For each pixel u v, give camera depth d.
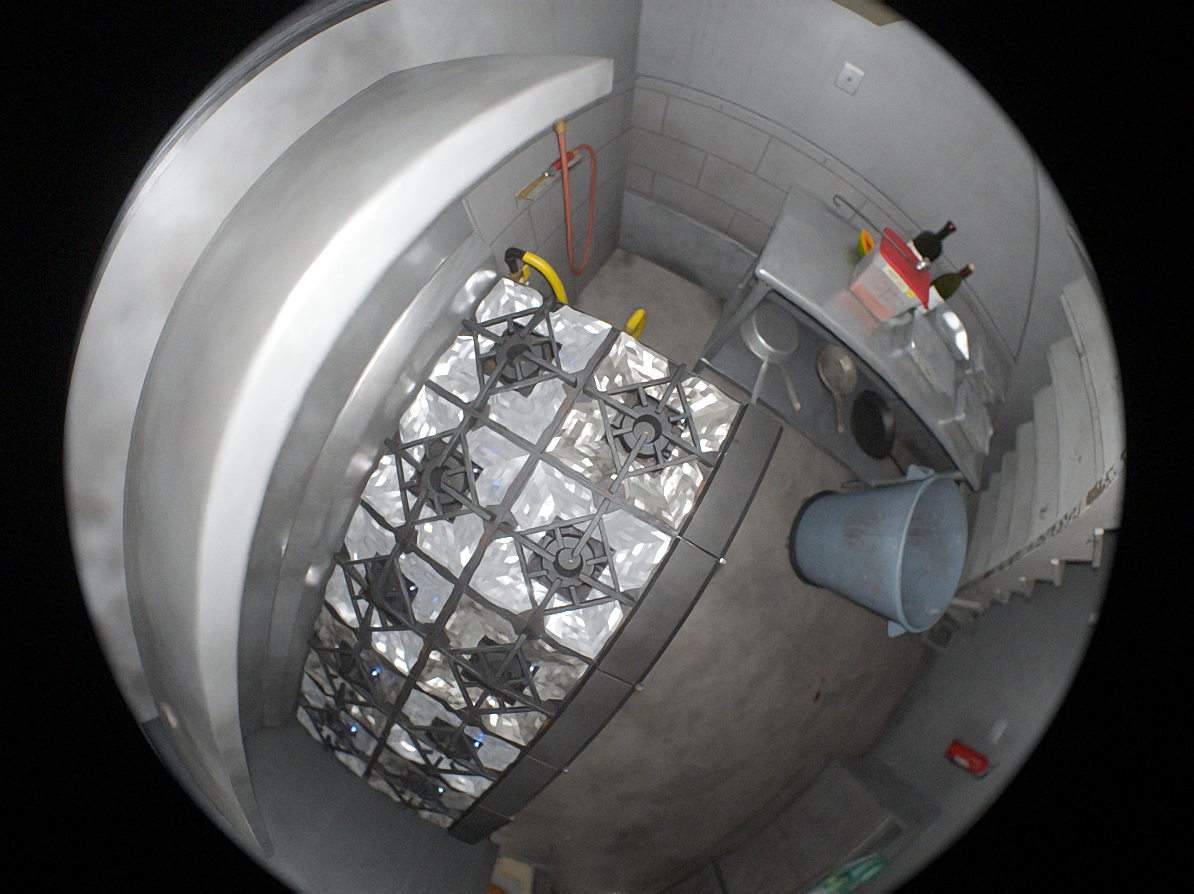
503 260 0.858
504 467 0.608
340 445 0.486
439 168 0.122
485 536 0.590
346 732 0.476
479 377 0.599
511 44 0.282
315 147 0.124
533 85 0.121
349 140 0.120
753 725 1.283
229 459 0.092
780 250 0.668
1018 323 0.382
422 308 0.519
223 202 0.127
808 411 1.257
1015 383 0.522
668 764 1.251
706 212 1.140
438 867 0.286
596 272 1.615
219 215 0.134
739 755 1.247
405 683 0.537
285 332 0.101
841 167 0.566
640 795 1.208
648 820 1.160
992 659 0.639
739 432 0.587
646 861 1.053
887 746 1.038
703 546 0.557
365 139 0.117
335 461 0.486
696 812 1.164
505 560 0.586
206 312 0.100
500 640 0.568
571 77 0.129
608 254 1.599
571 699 0.522
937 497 0.768
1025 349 0.391
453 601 0.565
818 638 1.358
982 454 0.597
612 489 0.569
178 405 0.090
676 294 1.620
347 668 0.501
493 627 0.566
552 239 1.020
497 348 0.702
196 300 0.103
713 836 1.098
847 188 0.626
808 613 1.382
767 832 0.917
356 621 0.547
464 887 0.245
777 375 1.278
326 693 0.516
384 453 0.610
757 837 0.929
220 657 0.085
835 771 0.974
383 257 0.134
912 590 0.805
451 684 0.544
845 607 1.380
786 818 0.925
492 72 0.130
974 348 0.577
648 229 1.412
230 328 0.096
